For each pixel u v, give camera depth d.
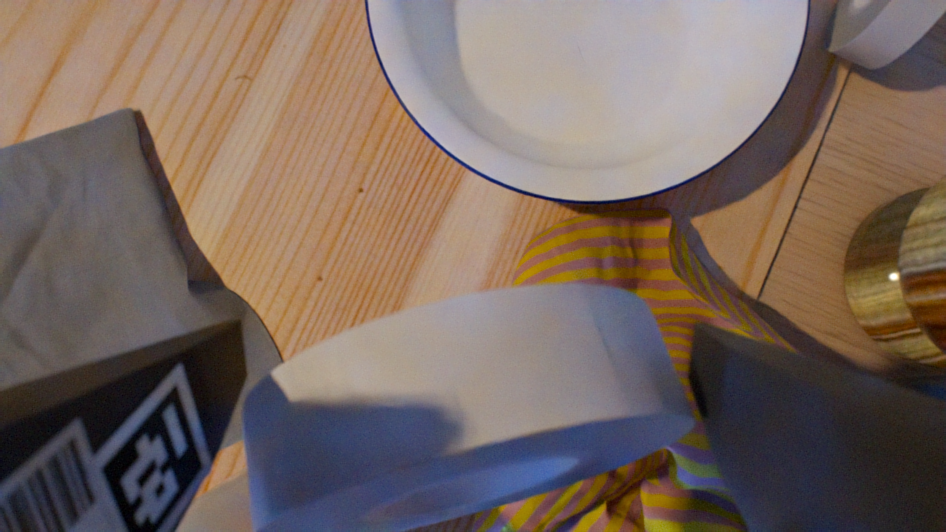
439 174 0.301
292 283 0.297
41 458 0.063
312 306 0.296
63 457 0.065
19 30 0.307
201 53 0.306
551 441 0.083
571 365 0.081
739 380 0.085
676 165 0.260
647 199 0.300
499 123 0.296
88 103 0.304
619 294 0.093
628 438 0.097
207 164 0.302
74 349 0.293
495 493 0.122
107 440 0.072
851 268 0.293
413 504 0.116
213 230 0.299
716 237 0.299
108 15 0.308
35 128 0.303
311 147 0.302
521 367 0.079
